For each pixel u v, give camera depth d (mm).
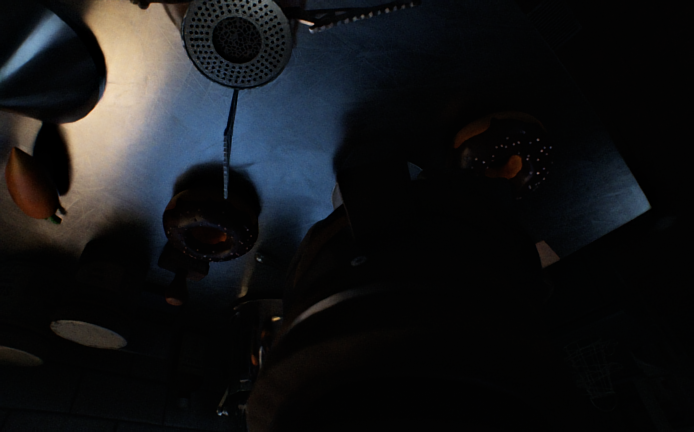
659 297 3135
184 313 571
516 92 275
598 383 1130
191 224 321
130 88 249
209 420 593
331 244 85
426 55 248
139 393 542
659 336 1204
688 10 992
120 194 340
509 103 284
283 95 269
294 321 60
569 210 408
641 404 1623
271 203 368
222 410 481
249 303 520
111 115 266
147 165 313
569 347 1129
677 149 1504
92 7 198
